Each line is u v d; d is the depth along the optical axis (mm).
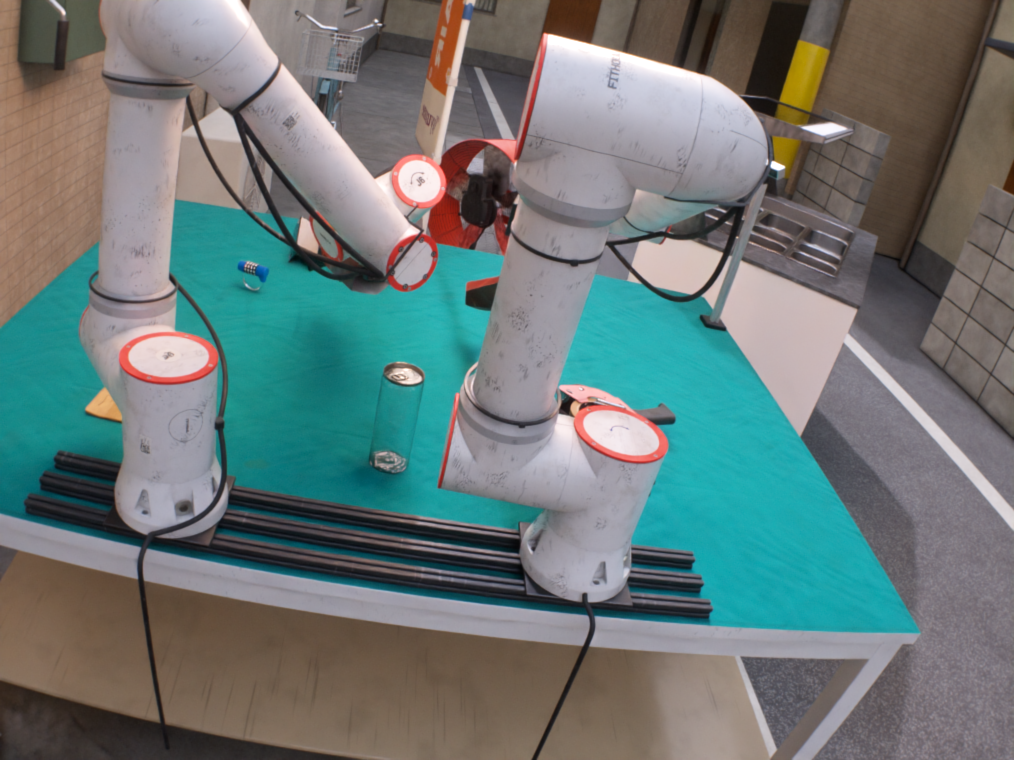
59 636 1191
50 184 1927
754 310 2179
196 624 1323
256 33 669
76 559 873
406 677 1348
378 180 1027
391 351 1441
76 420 1024
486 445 827
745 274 2158
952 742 1712
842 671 1124
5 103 1539
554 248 684
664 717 1388
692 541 1128
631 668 1489
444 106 2088
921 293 6111
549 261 693
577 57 592
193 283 1502
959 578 2415
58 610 1240
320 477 1063
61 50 1283
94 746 1237
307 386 1264
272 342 1366
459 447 844
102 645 1209
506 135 7500
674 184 633
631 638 986
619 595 950
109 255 812
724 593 1035
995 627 2194
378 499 1052
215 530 882
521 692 1378
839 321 2062
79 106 2002
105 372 833
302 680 1281
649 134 600
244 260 1659
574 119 595
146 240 815
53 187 1953
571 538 906
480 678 1387
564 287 711
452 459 846
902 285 6161
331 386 1282
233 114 692
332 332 1453
